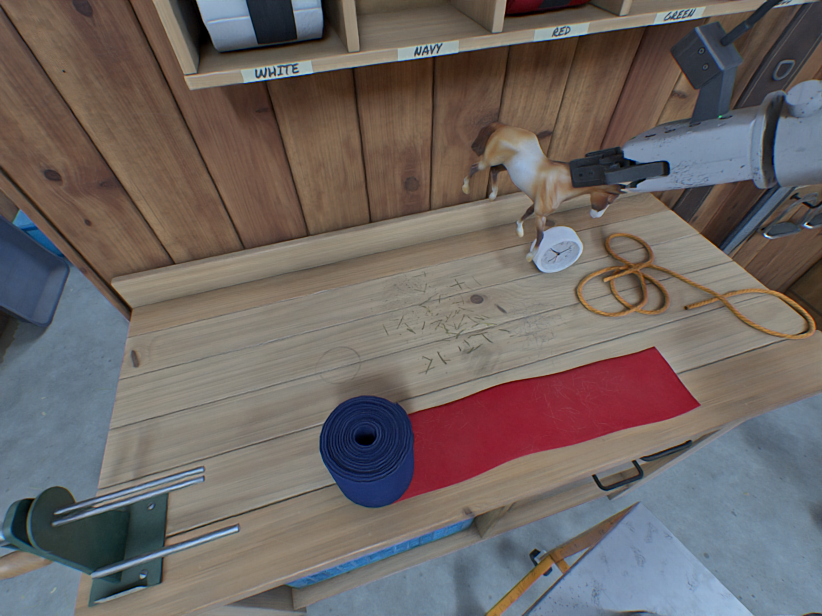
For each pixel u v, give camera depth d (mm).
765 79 745
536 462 550
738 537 1234
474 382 633
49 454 1466
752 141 301
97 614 455
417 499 524
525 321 710
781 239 1390
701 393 610
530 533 1257
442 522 506
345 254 812
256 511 520
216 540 500
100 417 1556
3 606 1173
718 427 590
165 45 495
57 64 478
